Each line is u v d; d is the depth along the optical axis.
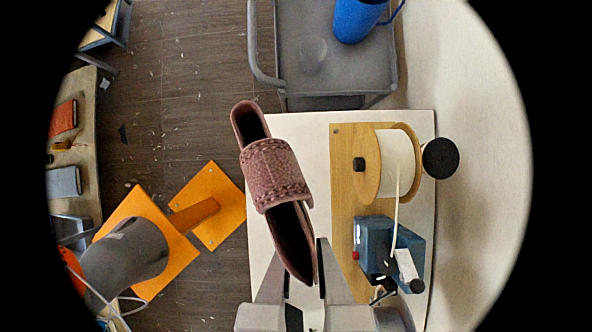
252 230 0.525
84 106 1.223
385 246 0.369
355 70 0.636
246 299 1.470
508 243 0.299
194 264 1.465
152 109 1.415
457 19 0.381
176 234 0.714
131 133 1.427
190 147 1.423
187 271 1.469
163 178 1.438
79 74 1.213
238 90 1.397
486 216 0.359
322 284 0.092
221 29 1.377
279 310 0.075
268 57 1.382
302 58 0.637
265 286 0.088
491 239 0.343
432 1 0.451
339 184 0.503
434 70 0.495
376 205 0.503
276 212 0.095
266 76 0.571
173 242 0.716
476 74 0.362
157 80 1.404
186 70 1.397
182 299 1.483
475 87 0.370
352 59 0.634
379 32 0.628
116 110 1.421
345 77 0.638
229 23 1.374
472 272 0.386
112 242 0.560
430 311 0.525
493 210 0.342
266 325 0.070
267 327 0.070
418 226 0.516
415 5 0.529
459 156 0.395
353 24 0.517
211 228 1.436
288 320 0.470
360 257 0.451
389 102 0.770
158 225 0.714
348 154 0.499
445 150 0.395
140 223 0.679
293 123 0.509
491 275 0.331
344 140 0.497
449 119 0.458
